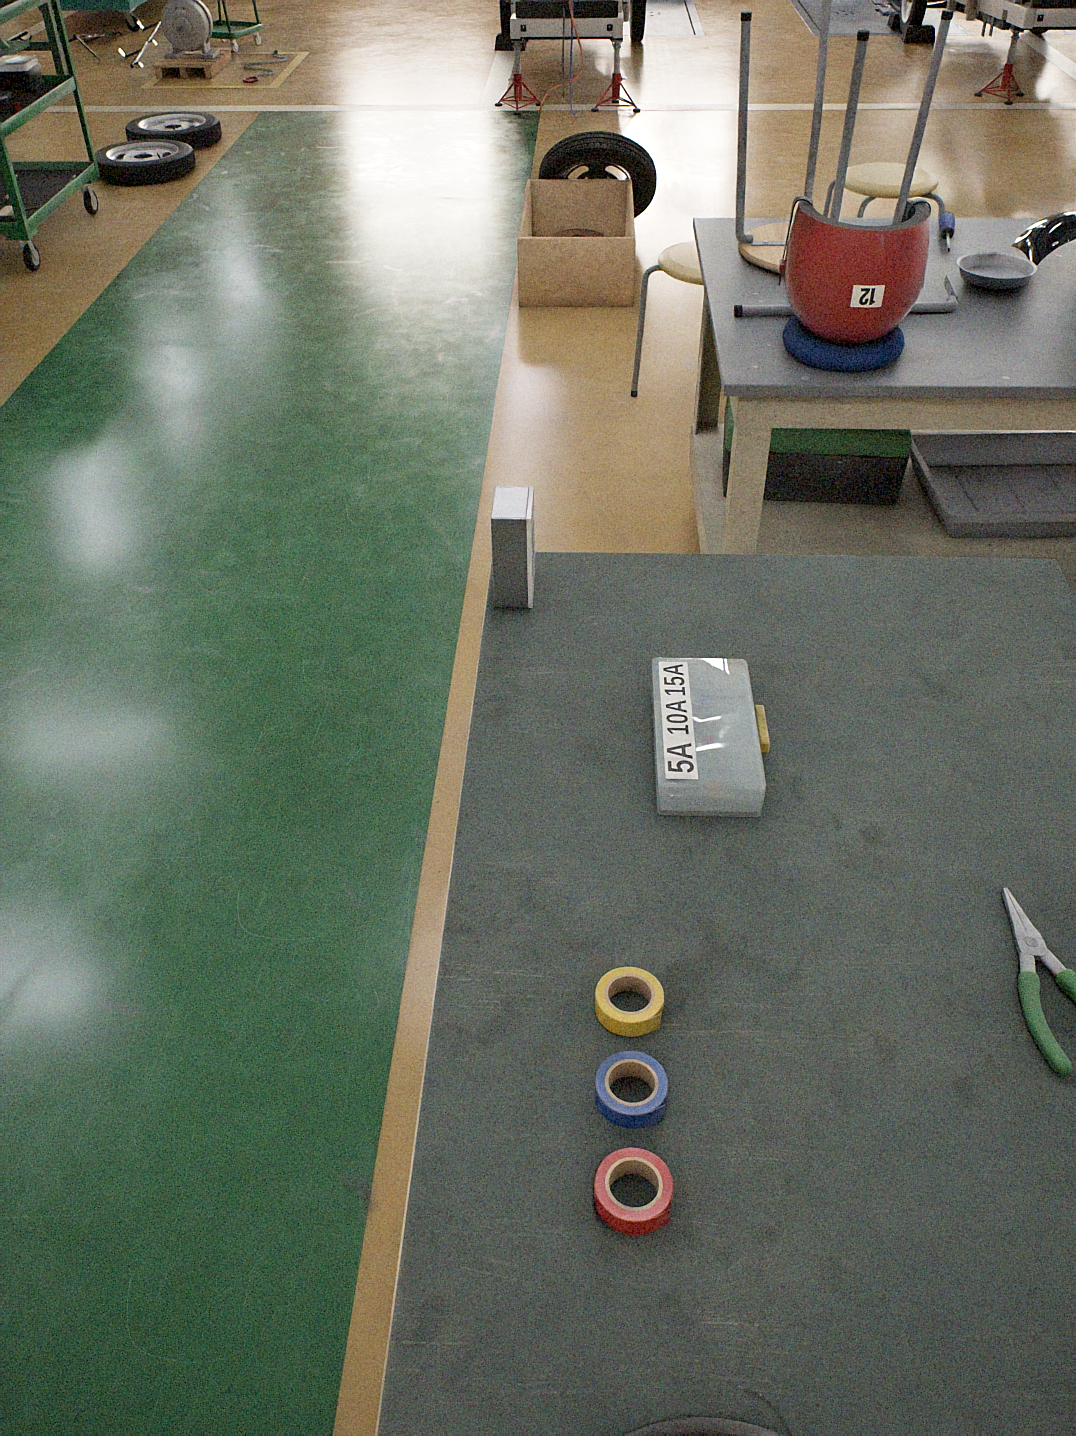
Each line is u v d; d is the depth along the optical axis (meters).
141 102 6.695
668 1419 0.724
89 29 8.380
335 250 4.739
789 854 1.085
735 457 2.148
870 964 0.987
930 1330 0.762
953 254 2.504
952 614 1.373
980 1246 0.804
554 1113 0.885
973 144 5.816
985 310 2.264
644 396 3.673
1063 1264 0.794
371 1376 1.495
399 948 2.018
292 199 5.264
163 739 2.446
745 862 1.078
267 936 2.042
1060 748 1.192
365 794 2.311
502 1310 0.775
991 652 1.316
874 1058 0.918
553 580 1.438
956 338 2.163
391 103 6.604
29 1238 1.636
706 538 2.582
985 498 2.691
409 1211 0.828
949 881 1.057
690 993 0.967
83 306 4.311
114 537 3.064
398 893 2.114
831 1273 0.791
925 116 2.327
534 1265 0.797
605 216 4.700
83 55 7.700
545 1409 0.729
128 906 2.098
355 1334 1.534
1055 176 5.391
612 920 1.027
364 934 2.042
